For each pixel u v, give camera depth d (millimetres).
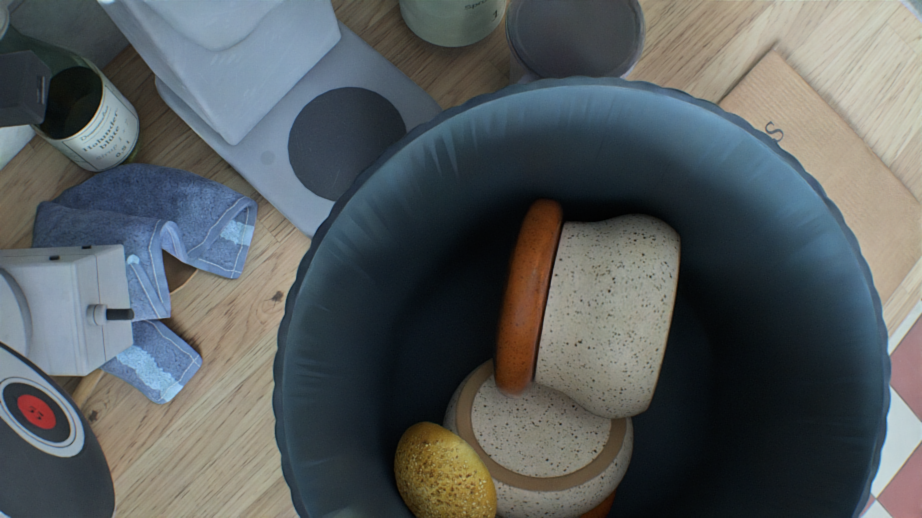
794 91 696
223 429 650
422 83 702
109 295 480
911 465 1518
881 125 696
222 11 297
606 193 521
